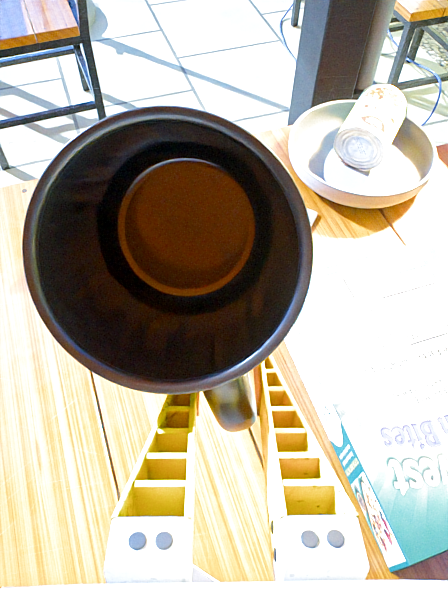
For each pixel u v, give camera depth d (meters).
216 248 0.229
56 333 0.139
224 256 0.230
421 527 0.415
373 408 0.473
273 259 0.191
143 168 0.219
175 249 0.228
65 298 0.152
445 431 0.462
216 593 0.102
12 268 0.627
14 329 0.577
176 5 2.463
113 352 0.154
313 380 0.512
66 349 0.140
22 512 0.466
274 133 0.787
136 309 0.204
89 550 0.449
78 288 0.167
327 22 1.009
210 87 2.075
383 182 0.714
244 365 0.143
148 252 0.228
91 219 0.194
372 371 0.495
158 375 0.149
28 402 0.527
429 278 0.562
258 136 0.782
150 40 2.274
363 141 0.687
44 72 2.115
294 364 0.559
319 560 0.115
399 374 0.494
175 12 2.423
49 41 1.484
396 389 0.485
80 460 0.494
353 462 0.462
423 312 0.536
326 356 0.504
